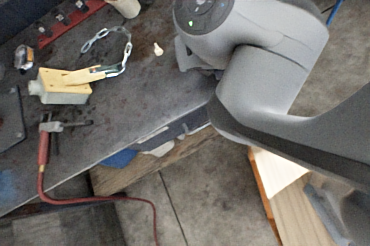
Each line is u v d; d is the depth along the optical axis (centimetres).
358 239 25.0
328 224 54.2
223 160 136.1
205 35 21.3
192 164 141.4
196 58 35.9
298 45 21.6
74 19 73.5
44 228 96.8
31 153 65.3
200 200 134.2
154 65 59.7
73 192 122.2
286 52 21.8
